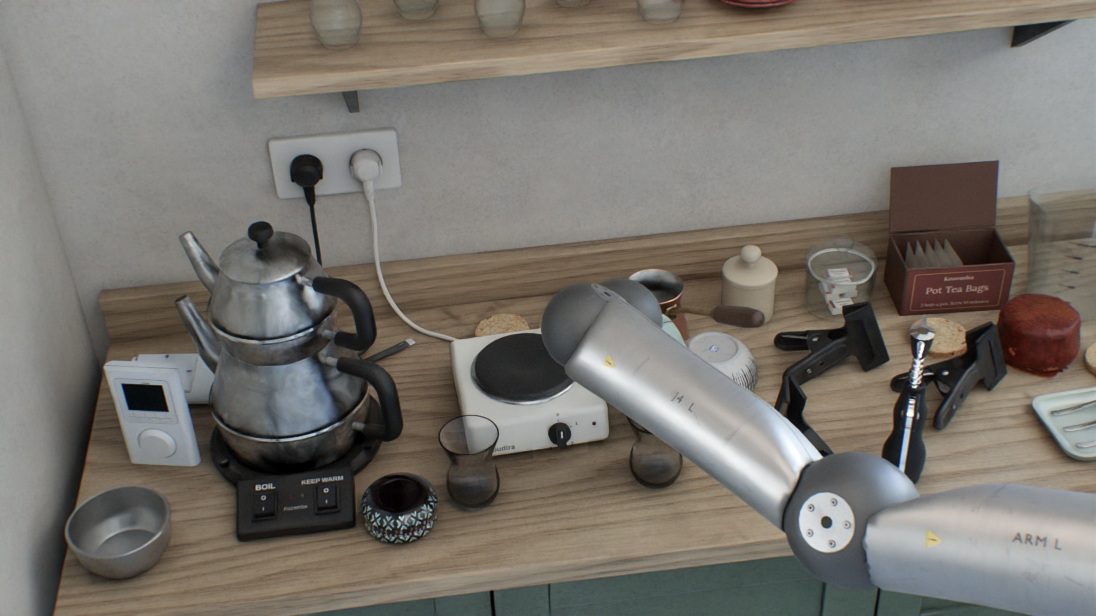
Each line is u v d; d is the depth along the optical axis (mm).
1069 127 1804
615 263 1813
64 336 1689
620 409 1138
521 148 1726
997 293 1743
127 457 1610
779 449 1040
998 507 941
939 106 1762
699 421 1075
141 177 1690
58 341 1661
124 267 1761
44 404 1576
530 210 1781
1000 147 1810
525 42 1470
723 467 1064
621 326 1135
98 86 1615
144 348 1772
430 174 1733
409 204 1755
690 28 1479
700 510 1501
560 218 1794
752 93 1719
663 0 1536
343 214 1752
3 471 1410
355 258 1793
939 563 953
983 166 1756
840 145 1779
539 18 1514
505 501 1525
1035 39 1677
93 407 1791
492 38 1481
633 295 1229
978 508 946
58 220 1711
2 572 1377
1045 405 1603
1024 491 948
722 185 1793
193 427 1647
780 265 1846
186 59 1607
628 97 1702
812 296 1799
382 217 1761
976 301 1749
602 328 1137
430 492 1489
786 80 1714
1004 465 1538
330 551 1477
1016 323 1642
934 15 1475
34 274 1592
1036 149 1818
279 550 1482
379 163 1685
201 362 1709
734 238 1812
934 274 1721
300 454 1521
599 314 1149
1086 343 1700
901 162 1805
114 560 1423
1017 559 922
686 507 1506
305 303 1454
